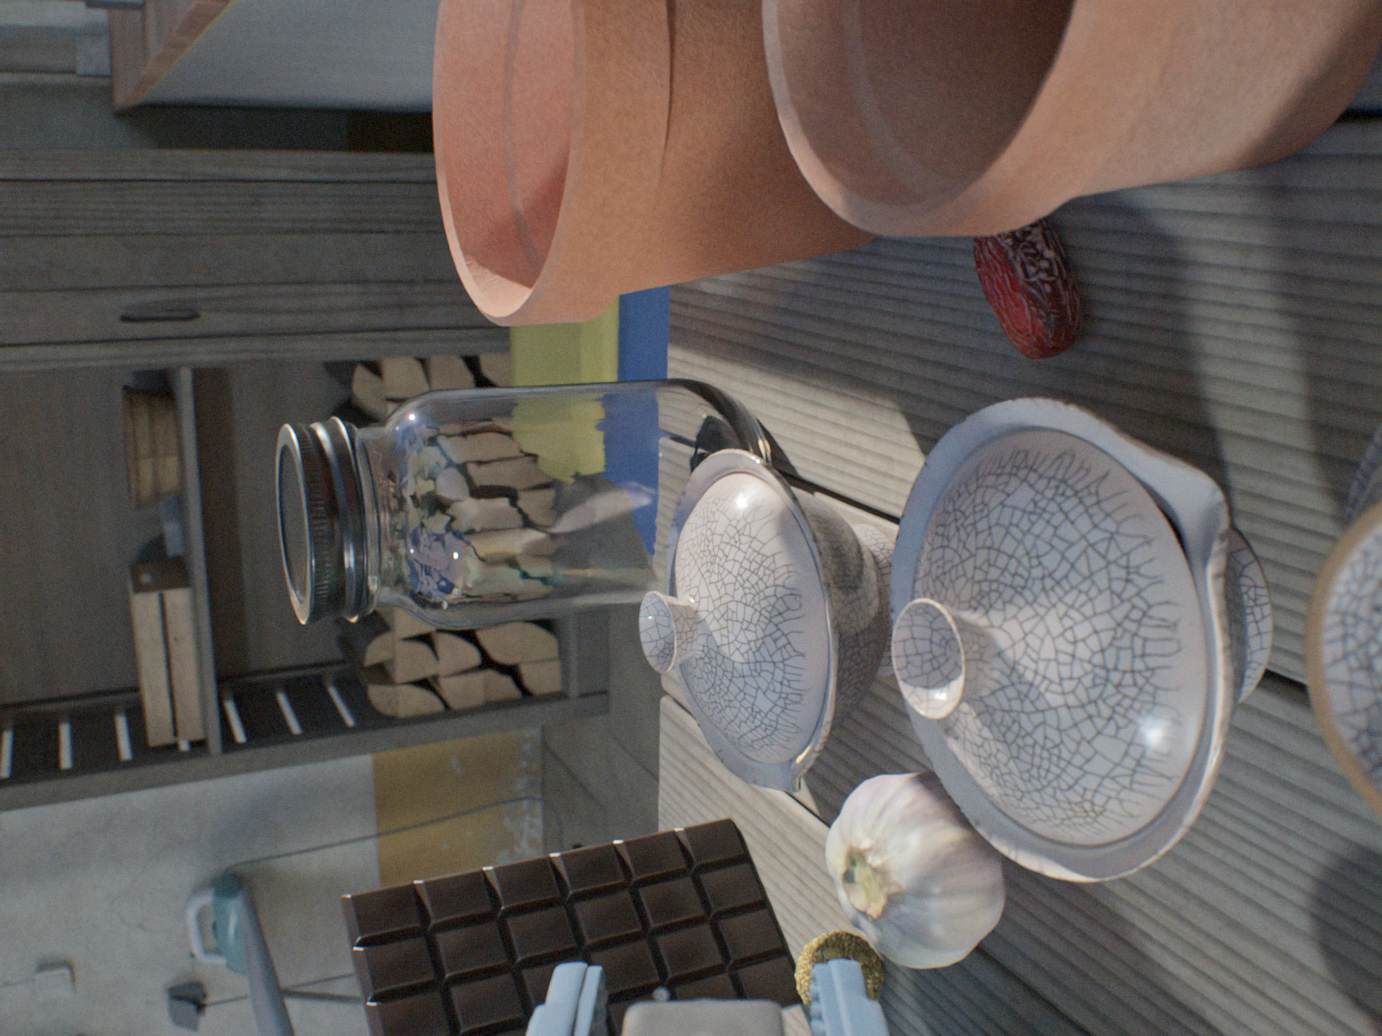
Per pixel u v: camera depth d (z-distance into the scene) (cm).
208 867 310.9
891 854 32.6
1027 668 26.8
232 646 299.6
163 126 266.1
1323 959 28.4
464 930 47.6
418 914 47.5
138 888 303.4
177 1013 308.8
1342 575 18.2
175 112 266.5
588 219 33.0
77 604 280.0
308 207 240.6
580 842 328.6
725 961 50.9
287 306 243.3
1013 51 29.0
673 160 33.9
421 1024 44.7
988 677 27.4
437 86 42.3
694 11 33.3
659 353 133.4
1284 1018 29.5
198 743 270.4
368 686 276.7
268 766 263.2
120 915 302.7
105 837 296.6
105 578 281.7
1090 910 35.5
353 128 285.6
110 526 279.6
